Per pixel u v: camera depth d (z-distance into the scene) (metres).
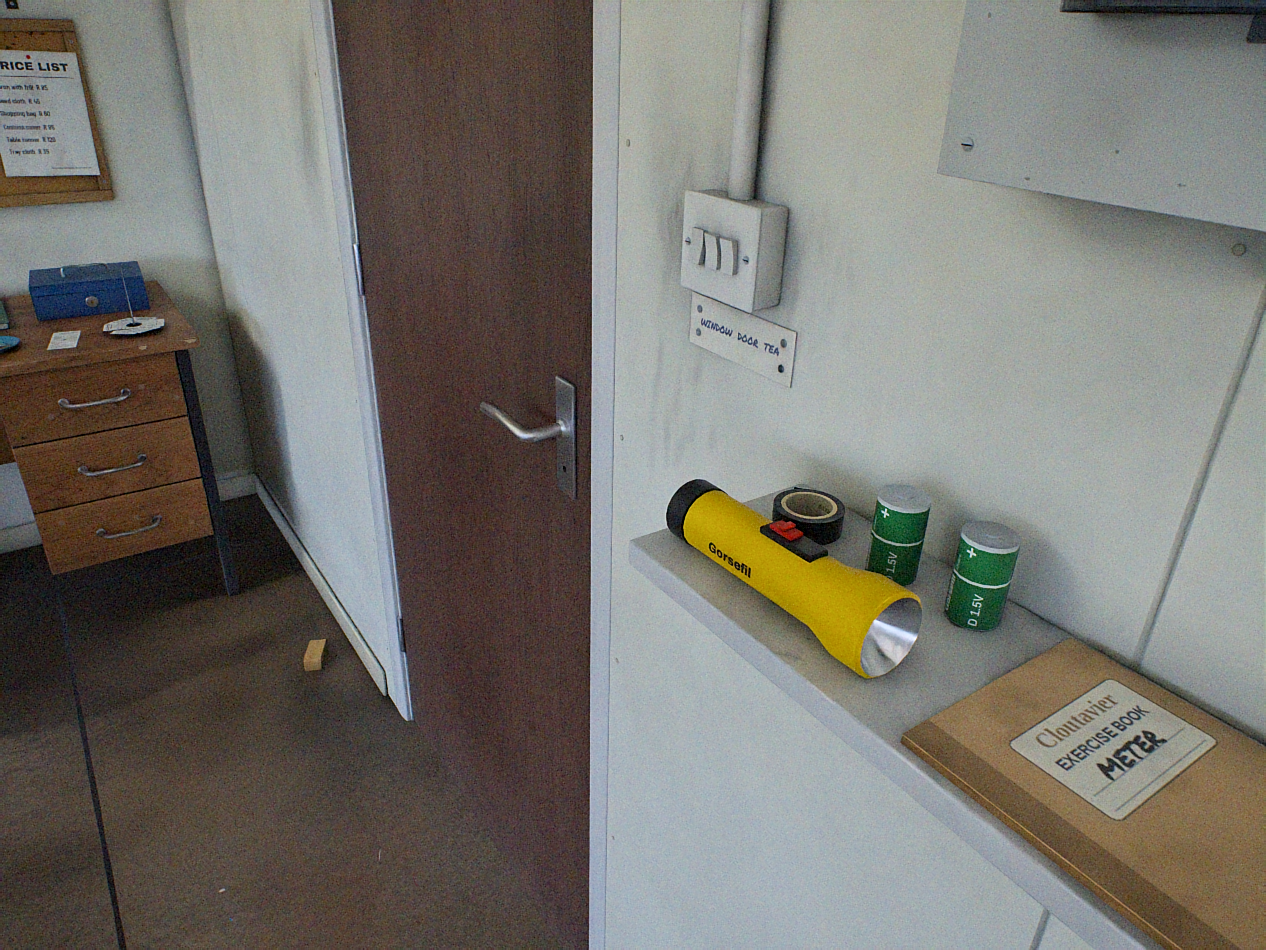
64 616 2.365
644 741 1.059
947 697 0.487
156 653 2.241
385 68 1.266
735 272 0.671
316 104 1.513
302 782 1.879
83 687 2.122
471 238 1.163
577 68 0.867
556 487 1.129
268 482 2.820
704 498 0.596
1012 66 0.411
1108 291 0.475
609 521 1.000
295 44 1.530
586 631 1.157
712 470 0.813
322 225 1.654
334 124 1.468
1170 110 0.361
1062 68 0.392
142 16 2.324
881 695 0.487
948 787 0.429
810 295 0.658
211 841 1.740
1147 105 0.367
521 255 1.058
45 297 2.192
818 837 0.812
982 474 0.569
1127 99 0.373
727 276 0.681
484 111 1.049
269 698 2.106
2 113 2.229
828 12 0.583
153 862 1.694
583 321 0.974
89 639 2.283
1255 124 0.338
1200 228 0.431
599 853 1.260
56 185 2.350
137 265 2.372
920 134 0.548
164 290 2.605
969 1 0.421
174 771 1.897
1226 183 0.350
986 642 0.532
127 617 2.369
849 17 0.570
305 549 2.558
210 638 2.300
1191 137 0.357
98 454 2.130
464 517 1.439
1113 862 0.386
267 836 1.754
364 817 1.802
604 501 0.999
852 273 0.619
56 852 1.707
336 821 1.791
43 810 1.795
